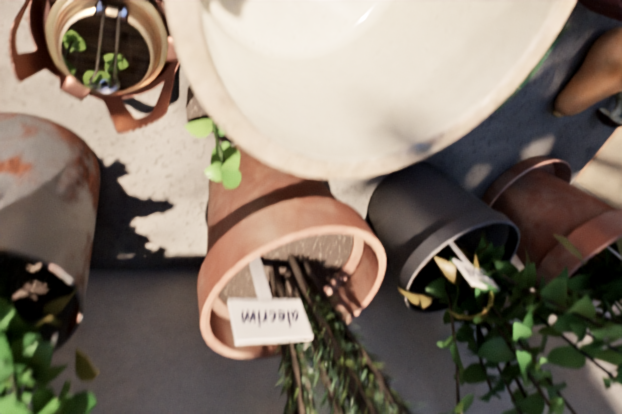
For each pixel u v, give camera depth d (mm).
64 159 276
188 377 348
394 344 458
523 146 520
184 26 143
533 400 322
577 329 297
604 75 422
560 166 554
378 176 457
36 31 253
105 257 390
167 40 255
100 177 331
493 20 231
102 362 333
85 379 235
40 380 179
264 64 284
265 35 304
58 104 292
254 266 258
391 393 212
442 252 425
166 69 297
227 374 362
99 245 379
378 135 234
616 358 333
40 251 211
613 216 441
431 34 268
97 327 356
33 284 253
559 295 323
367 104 260
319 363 247
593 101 446
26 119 281
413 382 424
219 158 265
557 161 524
